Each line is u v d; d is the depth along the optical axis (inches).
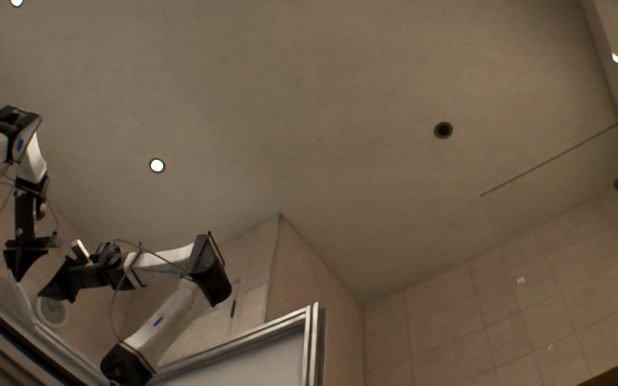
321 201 93.00
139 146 87.63
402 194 91.23
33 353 21.93
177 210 95.91
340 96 80.47
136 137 86.52
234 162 88.84
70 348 61.22
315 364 45.29
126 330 97.29
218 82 79.83
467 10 70.40
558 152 84.00
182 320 34.06
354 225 95.97
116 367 29.49
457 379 80.00
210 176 90.84
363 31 73.74
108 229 100.00
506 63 74.99
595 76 74.49
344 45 75.27
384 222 95.23
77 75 79.32
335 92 80.10
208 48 76.34
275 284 80.95
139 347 31.20
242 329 74.26
